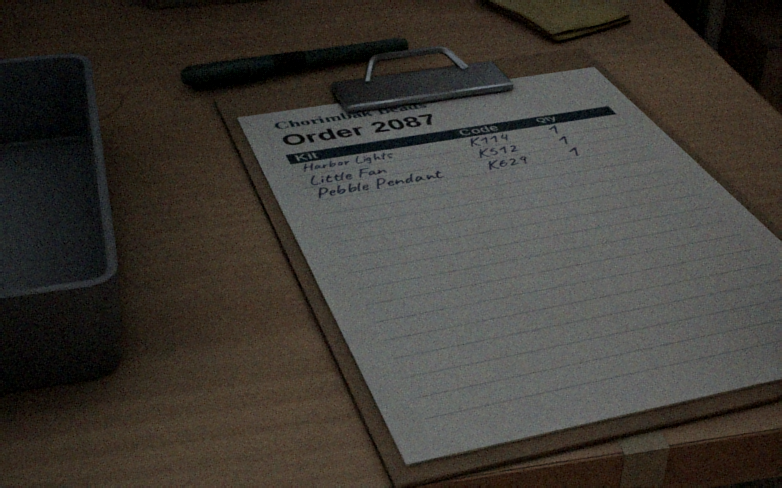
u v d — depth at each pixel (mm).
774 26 1257
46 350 473
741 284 543
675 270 551
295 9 800
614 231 577
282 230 576
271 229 582
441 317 520
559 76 714
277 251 567
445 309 525
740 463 476
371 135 652
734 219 588
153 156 638
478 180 614
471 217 586
